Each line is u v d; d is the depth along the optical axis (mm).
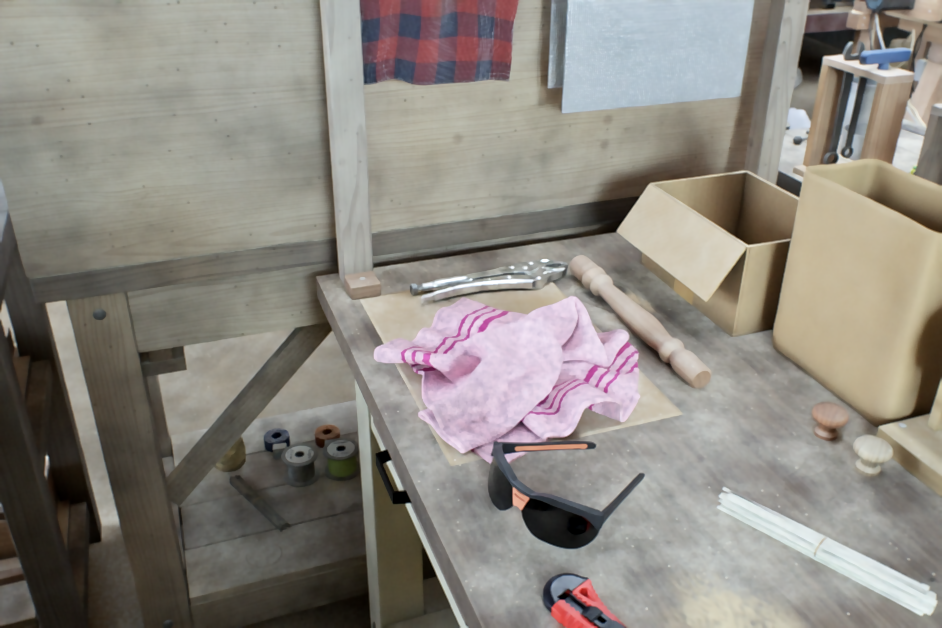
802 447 954
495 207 1409
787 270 1082
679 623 740
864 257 960
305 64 1204
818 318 1046
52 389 1771
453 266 1342
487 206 1403
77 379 2555
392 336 1153
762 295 1145
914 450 911
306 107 1231
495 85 1314
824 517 856
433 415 978
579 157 1420
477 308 1197
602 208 1482
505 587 773
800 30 1345
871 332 969
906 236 900
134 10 1101
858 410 1006
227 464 1865
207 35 1144
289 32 1178
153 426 1410
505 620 741
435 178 1349
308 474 1844
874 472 910
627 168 1462
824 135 1605
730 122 1491
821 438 967
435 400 1009
